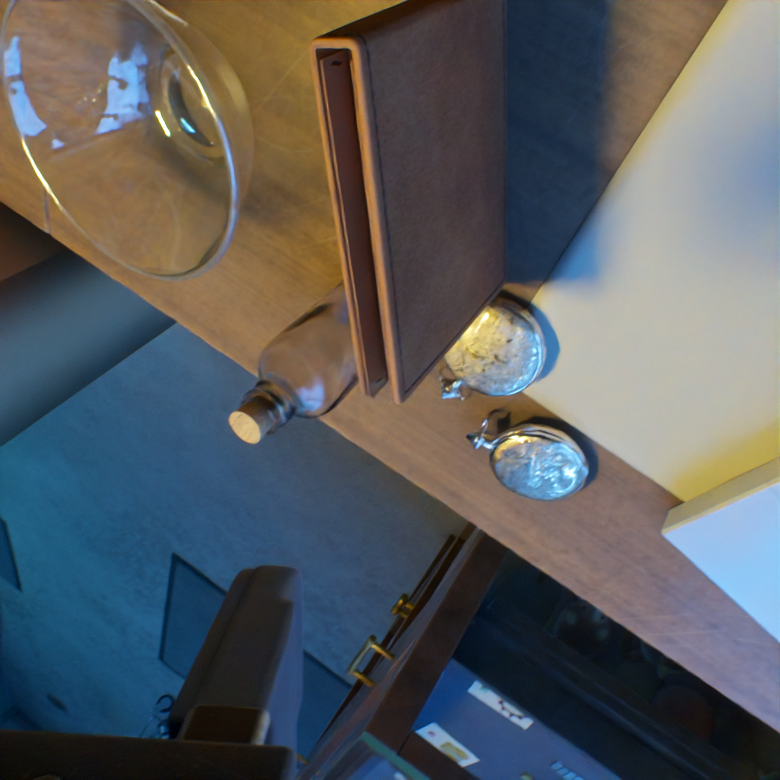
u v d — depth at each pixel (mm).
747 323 261
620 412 312
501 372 312
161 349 2144
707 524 300
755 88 218
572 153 258
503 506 385
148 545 3050
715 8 212
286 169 328
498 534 400
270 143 324
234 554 2686
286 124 314
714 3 212
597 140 251
